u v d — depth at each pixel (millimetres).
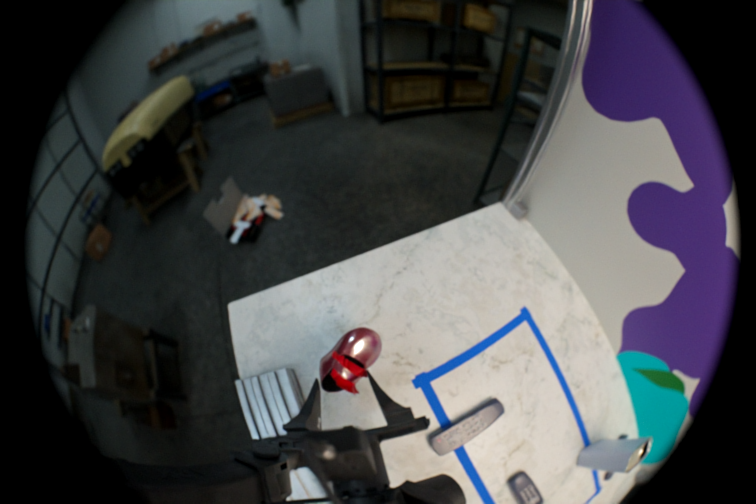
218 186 2124
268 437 250
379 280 472
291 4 2600
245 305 435
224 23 2291
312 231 1689
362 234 1662
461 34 2312
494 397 320
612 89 172
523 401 305
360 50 2172
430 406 323
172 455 523
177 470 52
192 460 575
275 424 272
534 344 371
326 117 2951
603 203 310
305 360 375
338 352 257
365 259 503
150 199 1935
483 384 338
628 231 260
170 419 705
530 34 615
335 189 1960
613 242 306
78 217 1252
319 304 442
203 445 694
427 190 1932
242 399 286
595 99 224
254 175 2174
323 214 1787
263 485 112
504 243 521
